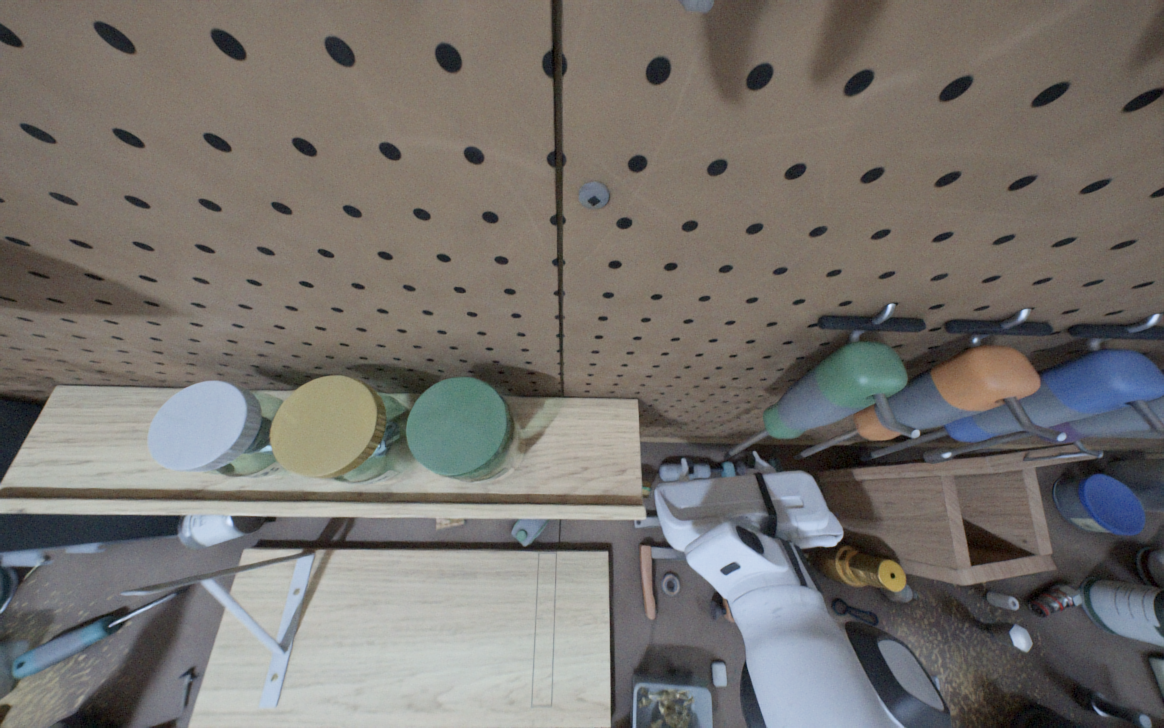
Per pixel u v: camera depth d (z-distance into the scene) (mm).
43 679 523
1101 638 605
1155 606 548
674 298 182
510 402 357
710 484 457
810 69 84
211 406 254
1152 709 573
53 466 317
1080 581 636
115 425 332
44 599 557
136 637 546
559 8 79
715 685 553
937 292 174
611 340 233
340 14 76
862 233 136
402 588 568
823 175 112
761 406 394
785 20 76
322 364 283
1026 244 141
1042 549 461
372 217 132
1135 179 112
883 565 510
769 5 74
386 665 533
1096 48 80
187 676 527
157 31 79
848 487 610
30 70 87
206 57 84
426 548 607
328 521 614
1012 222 130
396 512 306
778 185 116
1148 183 113
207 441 246
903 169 110
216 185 119
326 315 205
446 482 328
